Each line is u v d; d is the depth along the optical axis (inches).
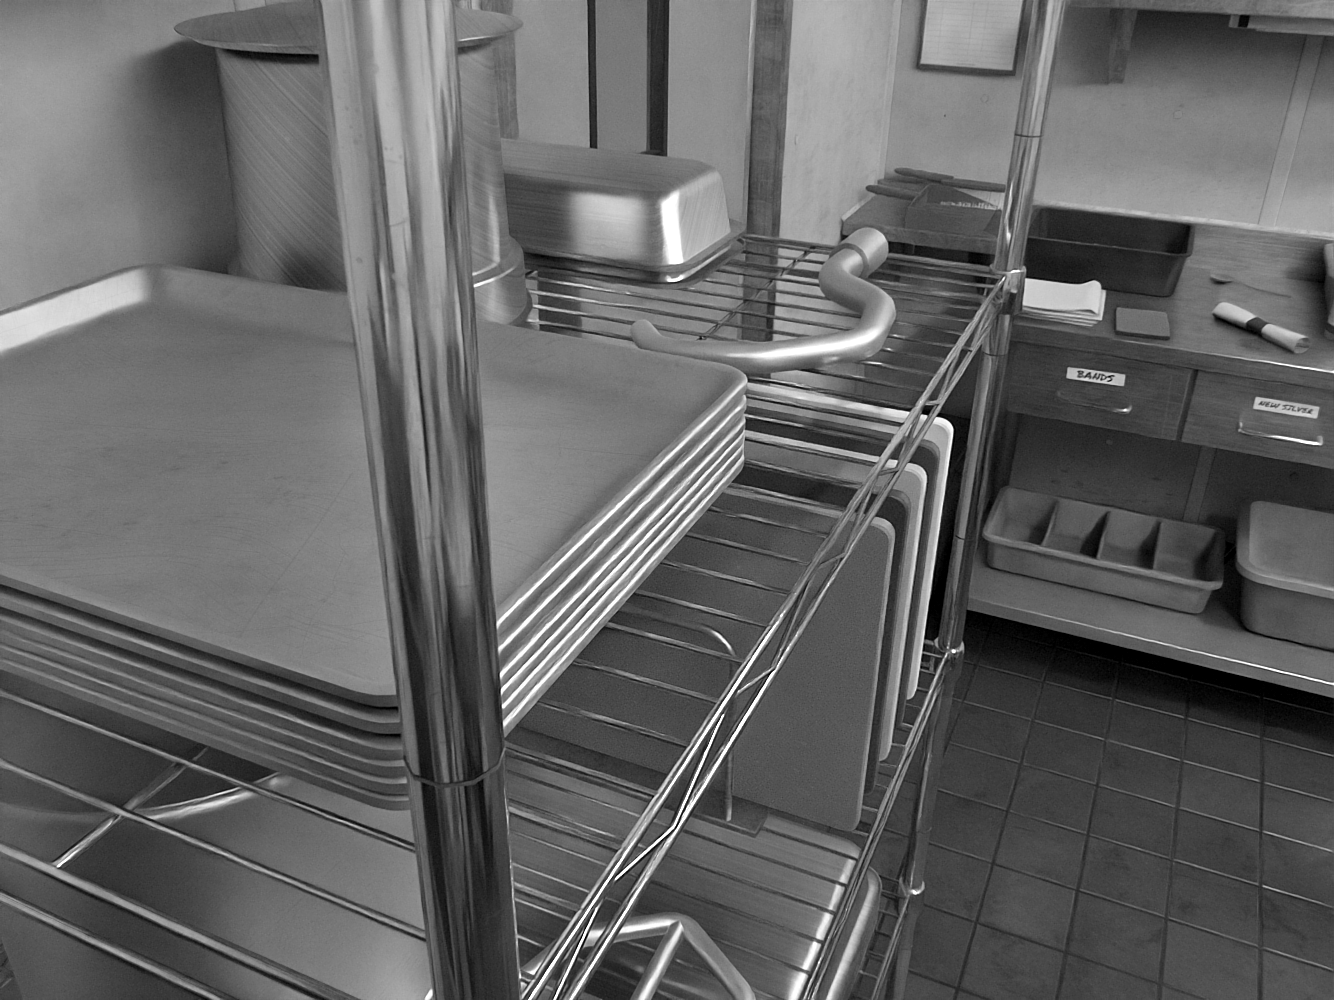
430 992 33.85
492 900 12.23
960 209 110.41
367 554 20.43
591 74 61.98
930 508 39.70
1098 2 90.87
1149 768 99.27
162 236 36.52
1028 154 39.60
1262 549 110.06
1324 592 95.61
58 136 32.50
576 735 43.11
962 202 111.34
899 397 124.96
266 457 23.70
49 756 26.05
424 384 9.34
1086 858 90.06
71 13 32.08
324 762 16.65
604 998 47.82
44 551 20.37
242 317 30.66
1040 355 93.41
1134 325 91.44
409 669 10.74
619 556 20.66
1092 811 94.72
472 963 12.51
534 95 57.47
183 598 19.14
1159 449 115.78
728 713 37.94
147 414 25.45
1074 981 80.08
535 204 40.74
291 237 32.40
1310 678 96.40
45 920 17.21
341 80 8.29
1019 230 40.86
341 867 28.60
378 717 15.82
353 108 8.35
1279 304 97.42
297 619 18.65
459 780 11.30
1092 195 108.25
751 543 36.13
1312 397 86.32
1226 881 88.19
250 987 28.32
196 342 29.28
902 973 58.88
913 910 56.47
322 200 31.71
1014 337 93.02
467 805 11.47
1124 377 91.38
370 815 28.95
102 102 33.56
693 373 26.08
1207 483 115.25
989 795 96.10
